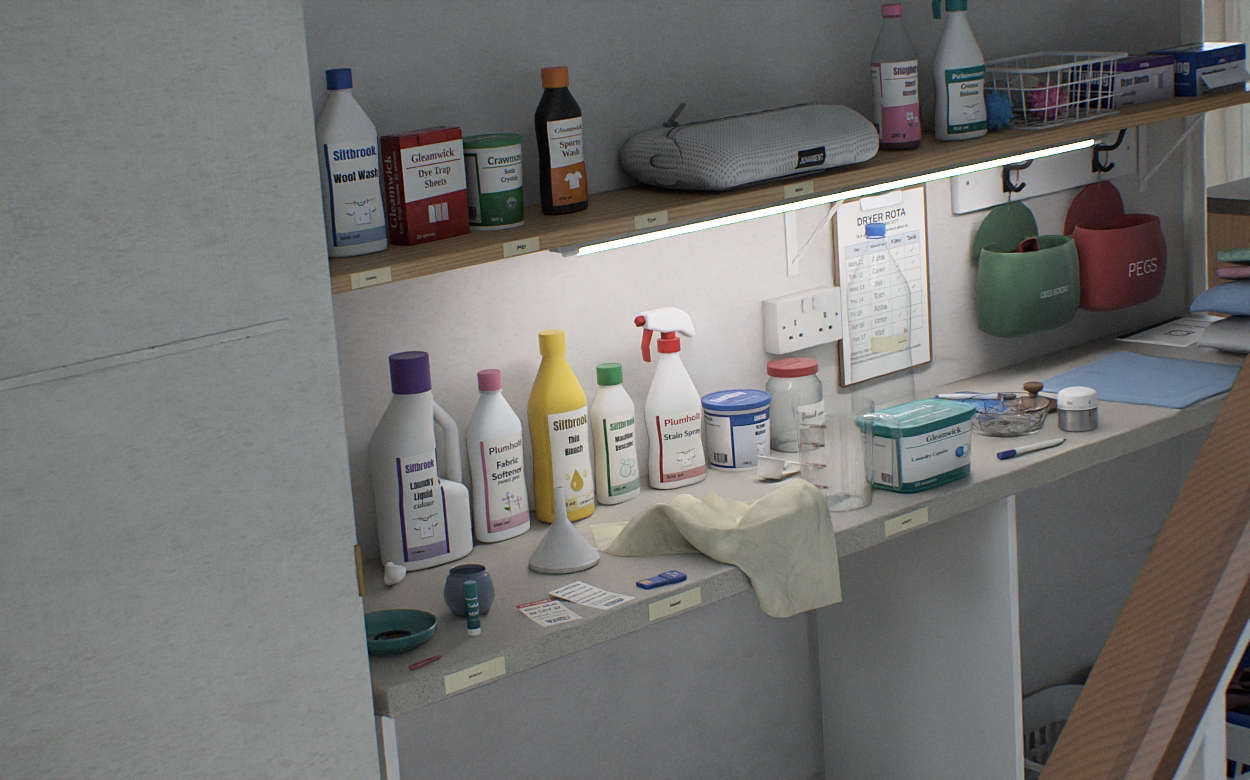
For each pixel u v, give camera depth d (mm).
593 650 3479
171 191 2385
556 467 3252
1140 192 4269
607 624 2875
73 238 2316
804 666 3803
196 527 2455
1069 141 3763
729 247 3569
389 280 2867
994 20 3929
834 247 3716
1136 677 1270
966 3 3645
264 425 2497
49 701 2362
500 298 3275
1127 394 3777
